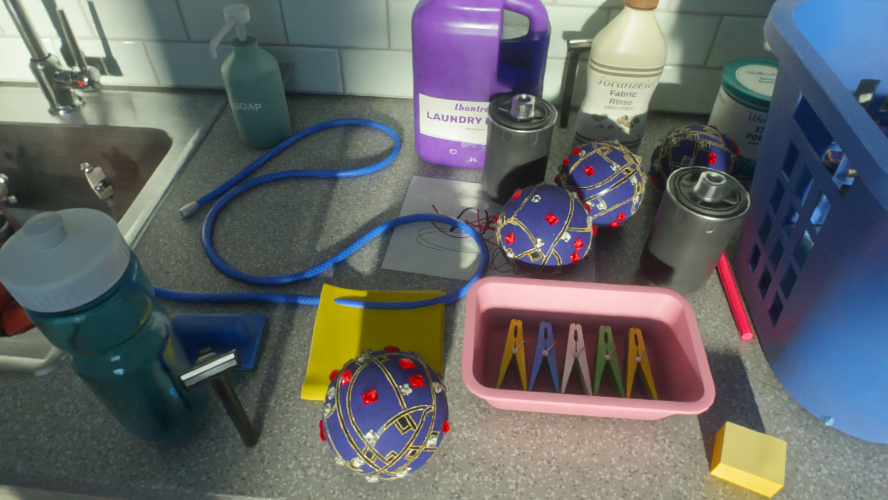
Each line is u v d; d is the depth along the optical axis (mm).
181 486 457
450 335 566
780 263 509
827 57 547
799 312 475
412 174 745
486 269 620
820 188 432
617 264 637
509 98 647
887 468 472
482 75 650
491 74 648
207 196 694
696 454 482
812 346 463
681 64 795
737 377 535
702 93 823
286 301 586
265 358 544
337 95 881
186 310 583
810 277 453
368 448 403
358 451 406
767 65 709
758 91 663
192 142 783
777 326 520
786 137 487
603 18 755
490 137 639
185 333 519
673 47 776
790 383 511
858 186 380
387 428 401
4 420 493
